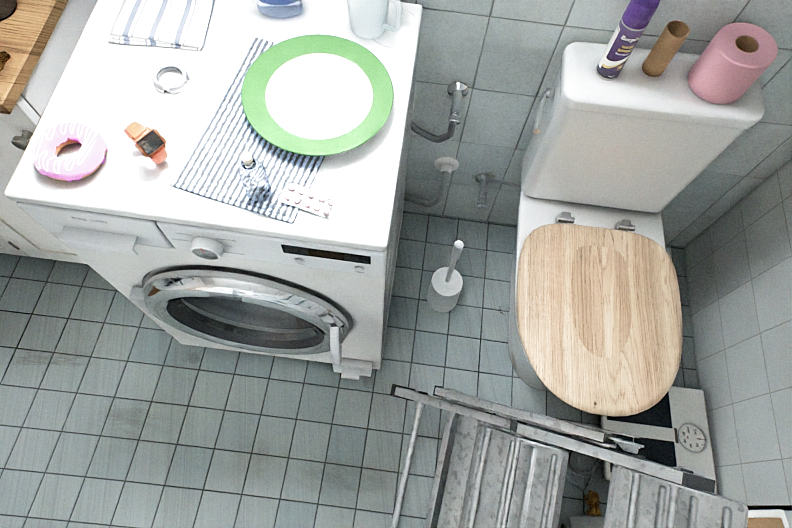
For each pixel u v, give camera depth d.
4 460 1.492
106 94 0.950
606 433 1.134
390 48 1.030
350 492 1.499
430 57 1.242
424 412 1.596
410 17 1.065
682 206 1.654
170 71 0.978
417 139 1.511
